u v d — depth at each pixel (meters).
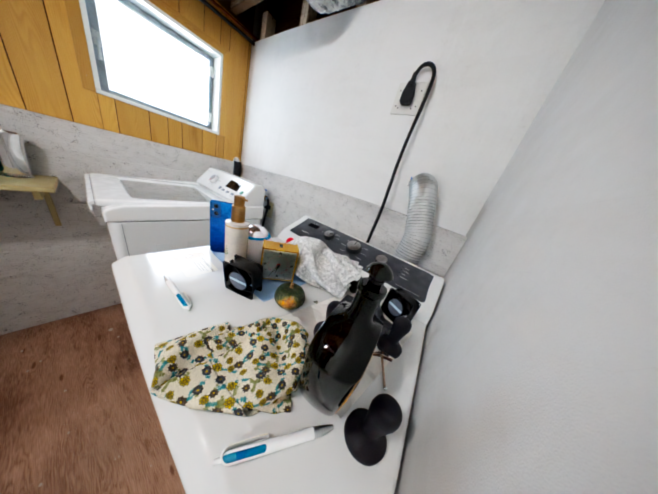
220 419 0.190
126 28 0.795
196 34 0.924
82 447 0.596
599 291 0.105
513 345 0.152
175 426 0.178
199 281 0.386
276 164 1.231
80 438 0.612
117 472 0.574
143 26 0.830
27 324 0.859
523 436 0.103
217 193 1.045
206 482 0.150
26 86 0.628
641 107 0.141
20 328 0.844
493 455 0.113
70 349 0.848
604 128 0.175
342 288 0.491
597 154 0.167
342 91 0.852
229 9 0.982
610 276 0.103
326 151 0.978
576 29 0.429
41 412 0.634
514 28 0.491
